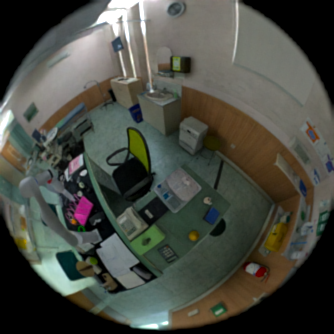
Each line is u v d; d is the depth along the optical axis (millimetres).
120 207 1384
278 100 490
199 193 771
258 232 924
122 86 2040
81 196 725
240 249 852
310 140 269
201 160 1764
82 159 983
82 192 779
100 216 616
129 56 1600
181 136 1706
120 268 414
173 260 478
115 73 2763
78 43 900
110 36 1254
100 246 513
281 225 483
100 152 2010
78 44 934
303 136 371
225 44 493
